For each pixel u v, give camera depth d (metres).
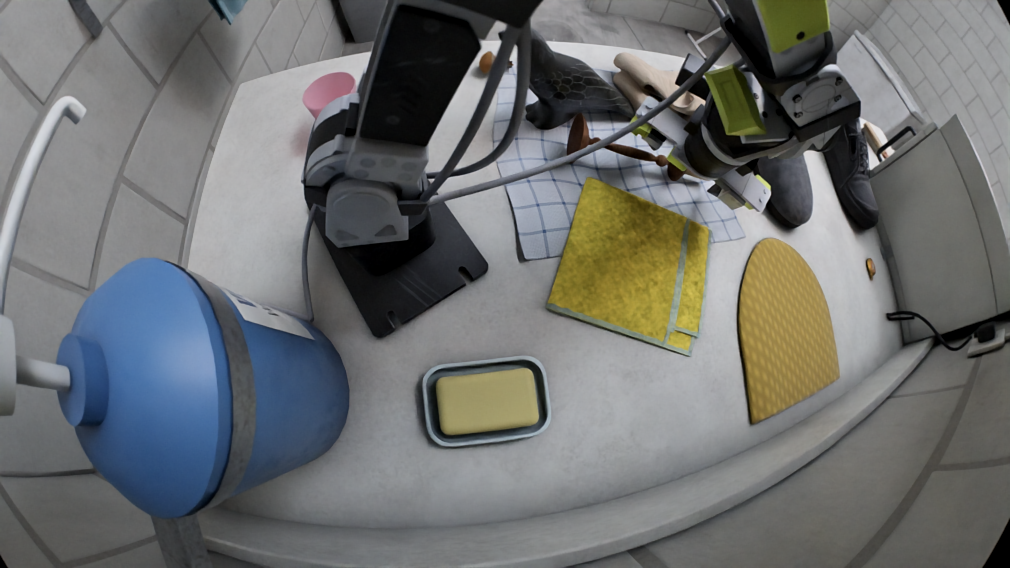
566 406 0.303
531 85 0.331
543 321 0.326
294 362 0.200
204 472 0.100
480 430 0.269
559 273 0.335
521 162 0.378
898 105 1.128
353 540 0.222
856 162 0.377
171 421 0.093
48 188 0.182
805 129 0.149
